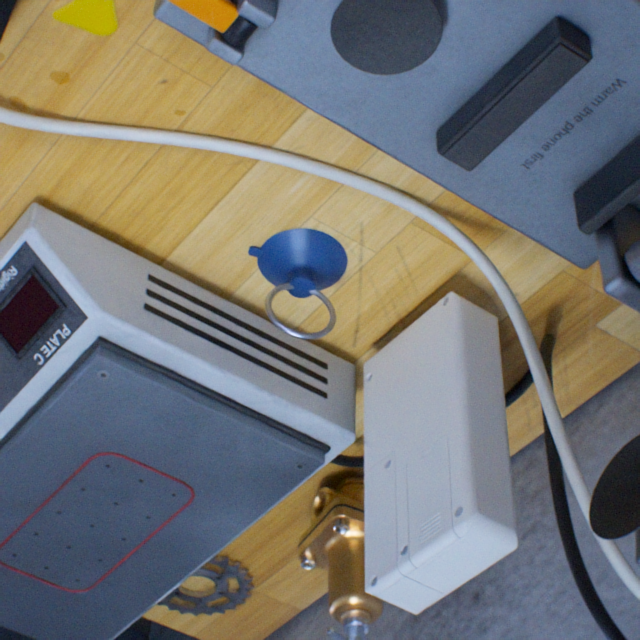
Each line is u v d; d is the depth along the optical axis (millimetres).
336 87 668
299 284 754
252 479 789
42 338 740
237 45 637
